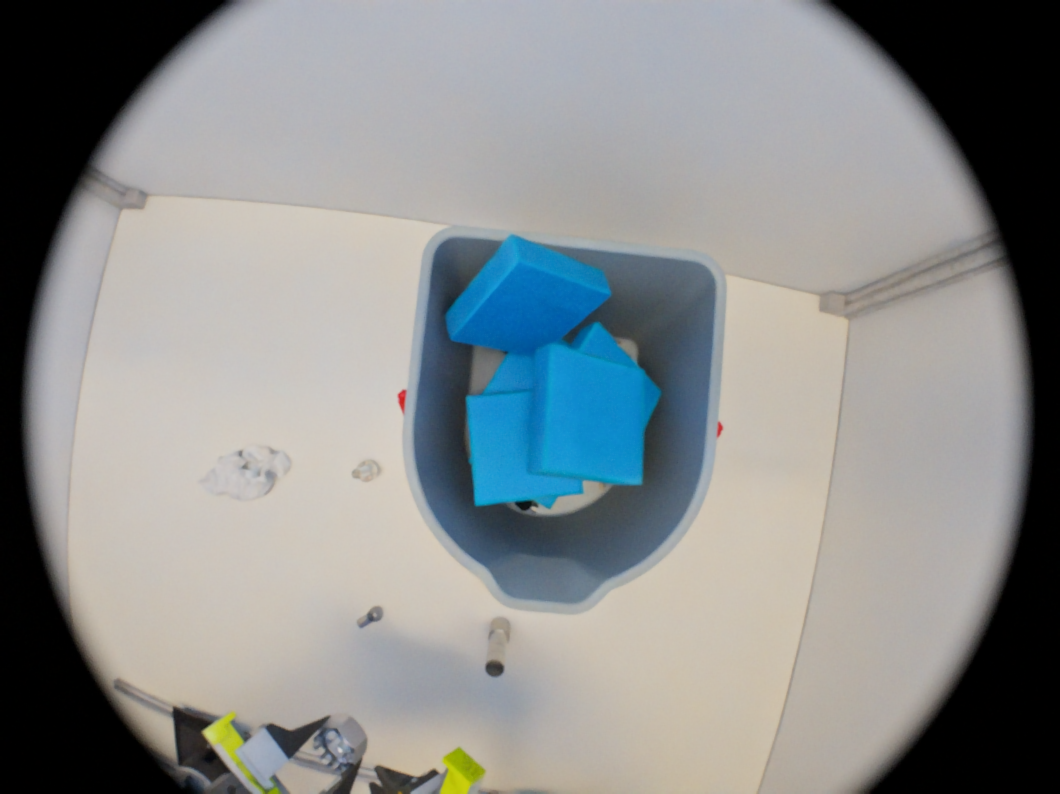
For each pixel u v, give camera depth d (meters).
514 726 0.659
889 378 0.577
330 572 0.667
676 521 0.419
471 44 0.326
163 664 0.660
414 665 0.663
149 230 0.687
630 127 0.397
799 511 0.672
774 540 0.670
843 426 0.664
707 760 0.657
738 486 0.673
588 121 0.400
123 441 0.674
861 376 0.637
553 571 0.462
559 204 0.568
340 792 0.371
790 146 0.372
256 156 0.541
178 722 0.631
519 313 0.440
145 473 0.672
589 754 0.658
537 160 0.479
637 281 0.479
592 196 0.535
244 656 0.662
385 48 0.339
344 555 0.668
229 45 0.333
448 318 0.458
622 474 0.444
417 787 0.344
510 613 0.666
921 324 0.526
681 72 0.319
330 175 0.576
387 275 0.684
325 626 0.664
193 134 0.491
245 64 0.362
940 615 0.420
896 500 0.529
